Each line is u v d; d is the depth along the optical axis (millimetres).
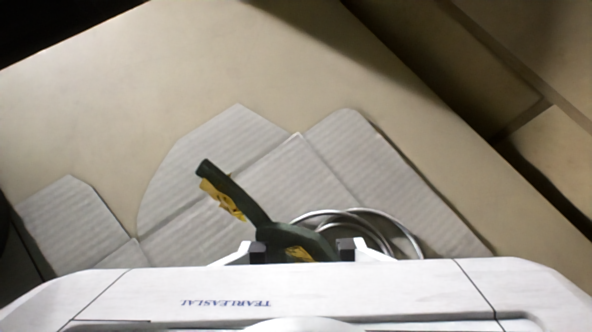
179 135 359
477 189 367
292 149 362
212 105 377
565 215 400
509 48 339
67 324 105
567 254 348
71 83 371
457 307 109
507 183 373
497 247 344
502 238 348
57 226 311
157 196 330
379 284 123
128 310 112
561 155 360
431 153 379
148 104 370
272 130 368
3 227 300
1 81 365
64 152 341
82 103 363
